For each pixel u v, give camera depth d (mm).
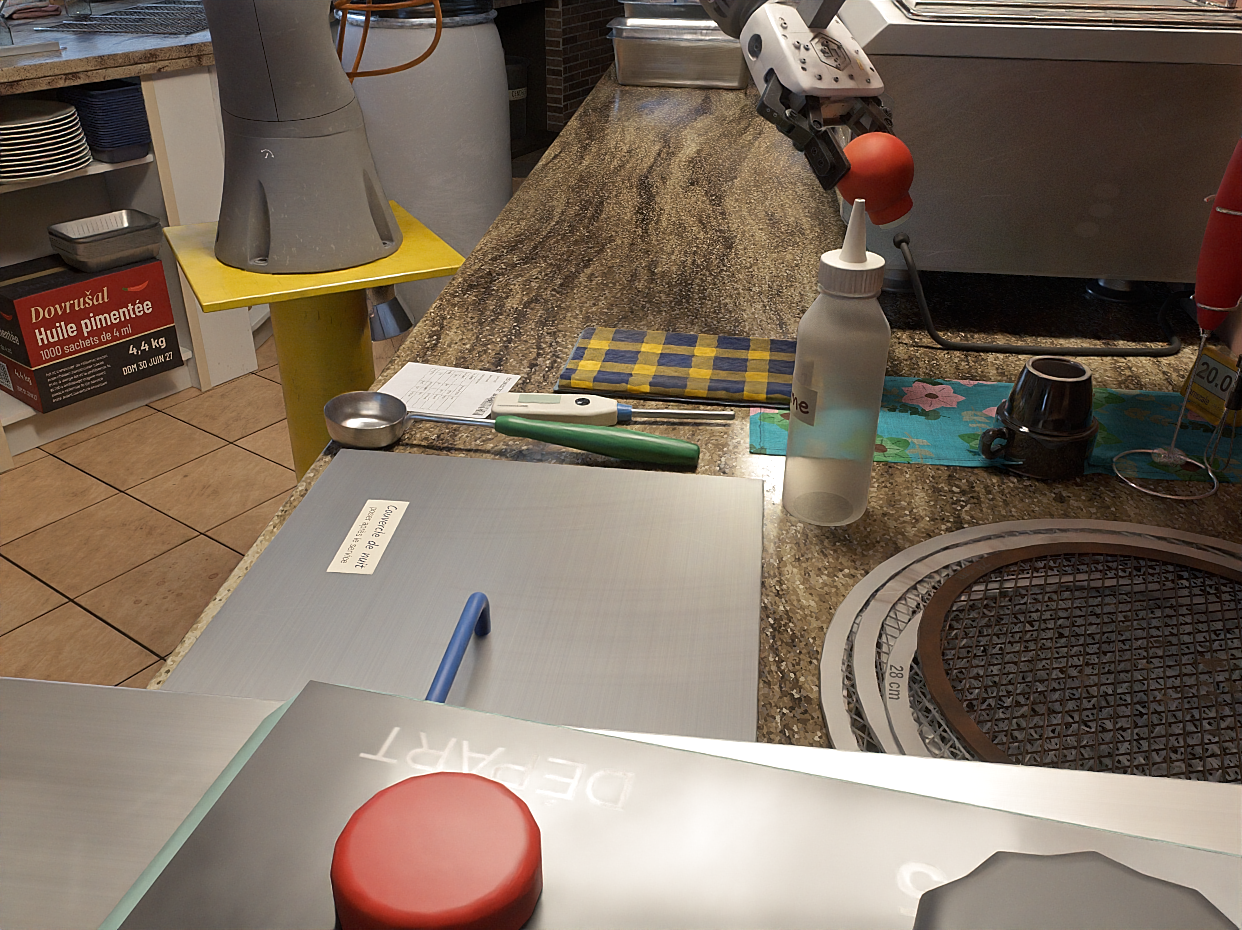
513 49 5692
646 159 1739
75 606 2132
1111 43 959
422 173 3041
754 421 922
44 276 2598
